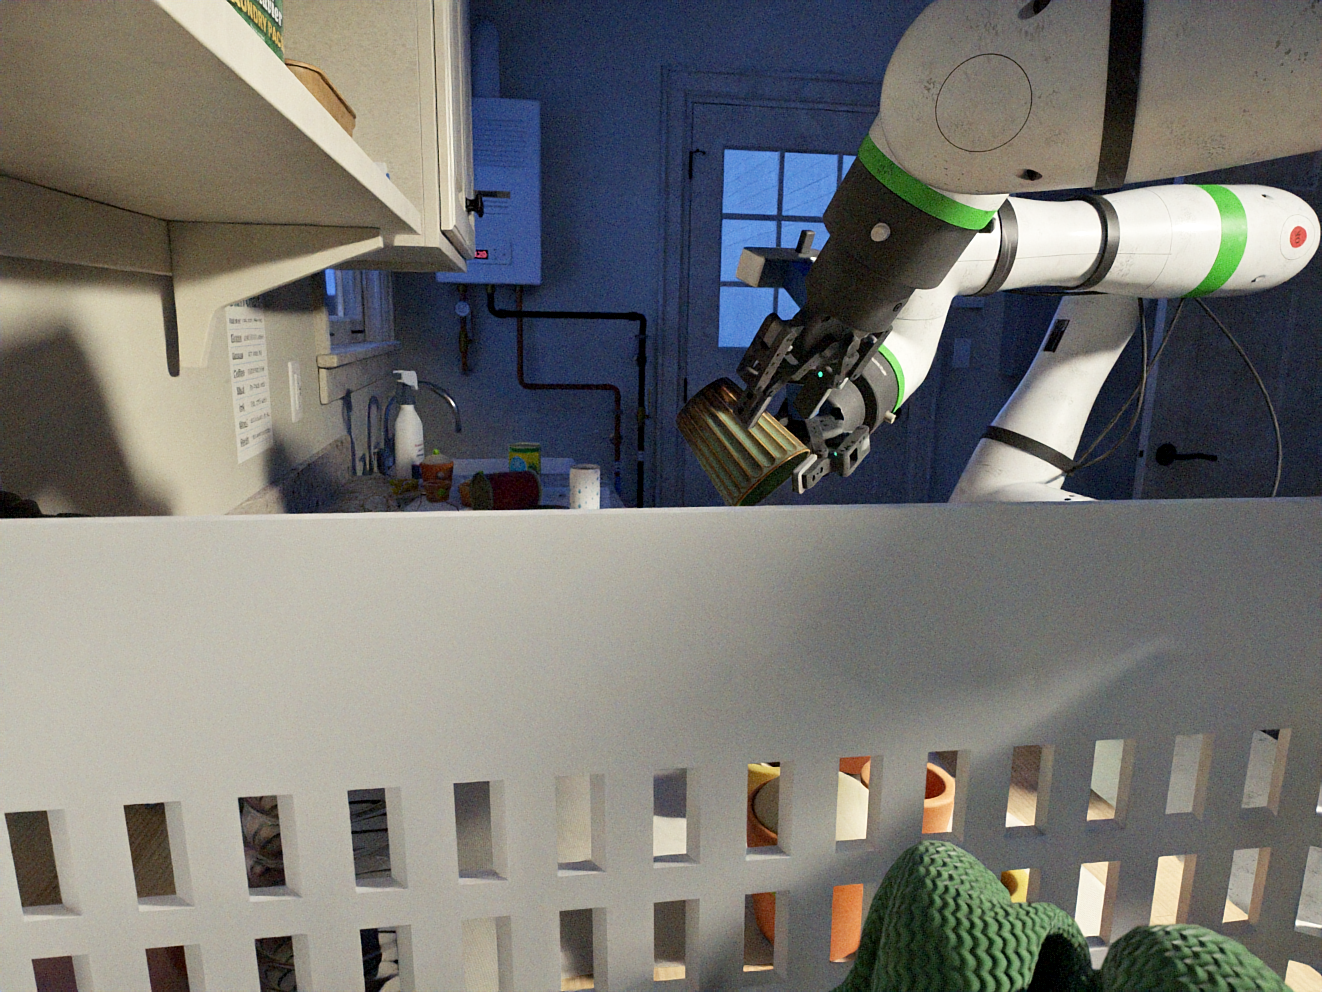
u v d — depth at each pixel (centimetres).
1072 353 116.1
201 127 50.7
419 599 26.3
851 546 28.3
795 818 29.2
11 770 25.1
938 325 93.5
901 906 22.7
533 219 297.2
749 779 53.8
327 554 25.7
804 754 29.0
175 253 103.4
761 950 43.6
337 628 26.0
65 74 39.8
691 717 28.2
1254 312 241.9
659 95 311.8
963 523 28.8
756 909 44.2
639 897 28.7
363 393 244.4
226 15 37.6
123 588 24.9
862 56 320.2
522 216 296.4
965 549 29.0
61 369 82.1
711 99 314.9
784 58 316.0
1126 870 31.6
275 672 25.9
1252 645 31.3
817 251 72.6
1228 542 30.6
